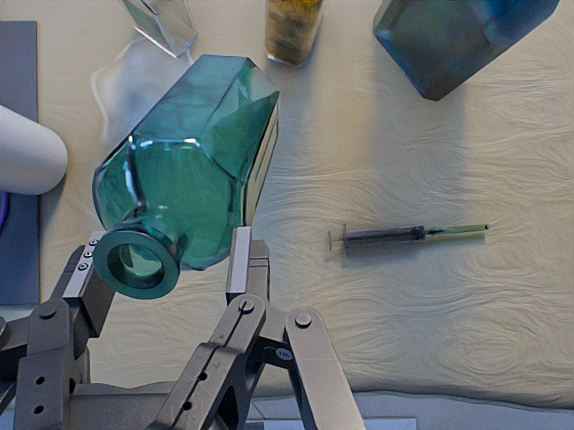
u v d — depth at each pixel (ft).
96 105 1.500
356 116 1.546
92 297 0.575
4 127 1.102
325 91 1.543
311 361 0.467
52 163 1.356
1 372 0.525
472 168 1.561
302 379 0.453
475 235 1.553
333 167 1.536
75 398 0.449
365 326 1.522
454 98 1.566
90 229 1.485
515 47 1.582
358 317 1.522
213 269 1.502
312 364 0.465
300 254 1.518
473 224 1.554
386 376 1.519
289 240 1.518
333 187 1.533
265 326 0.522
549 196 1.569
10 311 1.464
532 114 1.577
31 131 1.244
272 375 1.497
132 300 1.484
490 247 1.553
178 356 1.484
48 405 0.422
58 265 1.475
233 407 0.489
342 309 1.520
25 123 1.233
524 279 1.554
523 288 1.553
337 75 1.547
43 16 1.502
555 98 1.582
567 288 1.559
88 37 1.508
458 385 1.533
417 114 1.558
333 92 1.545
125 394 0.452
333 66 1.548
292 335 0.492
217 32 1.529
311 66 1.544
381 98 1.553
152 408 0.438
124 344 1.478
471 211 1.555
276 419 4.270
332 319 1.517
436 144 1.557
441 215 1.549
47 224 1.478
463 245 1.549
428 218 1.546
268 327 0.521
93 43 1.507
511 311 1.548
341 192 1.534
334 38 1.551
